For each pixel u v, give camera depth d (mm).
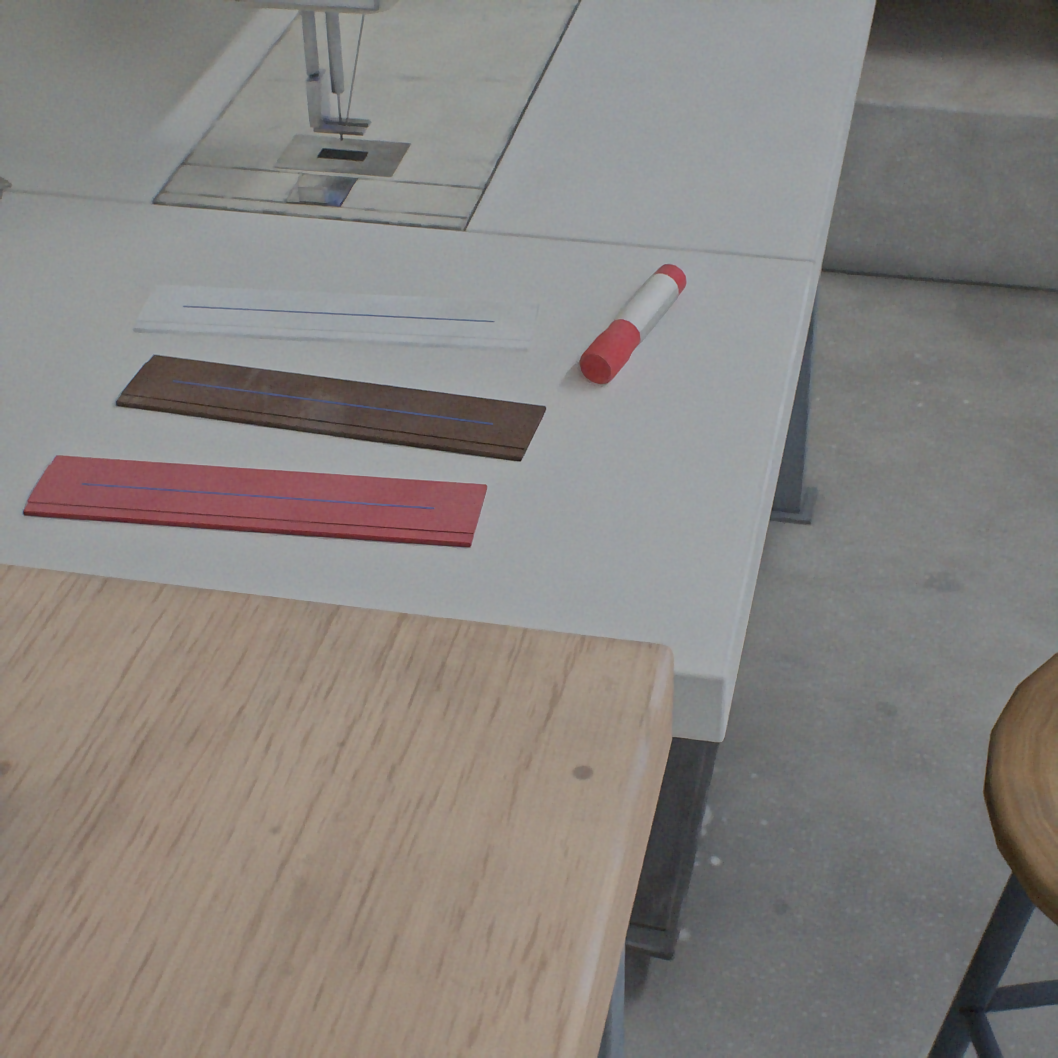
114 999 502
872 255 2589
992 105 2452
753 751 1894
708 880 1764
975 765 1874
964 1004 1357
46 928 521
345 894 529
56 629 619
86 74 1292
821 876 1765
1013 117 2445
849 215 2564
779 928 1718
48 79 1287
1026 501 2206
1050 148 2458
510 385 989
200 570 874
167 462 935
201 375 994
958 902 1739
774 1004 1652
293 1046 490
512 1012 497
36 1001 502
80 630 619
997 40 2608
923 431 2319
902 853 1786
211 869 537
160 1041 492
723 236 1107
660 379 991
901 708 1939
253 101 1255
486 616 845
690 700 822
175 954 514
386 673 600
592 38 1326
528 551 881
